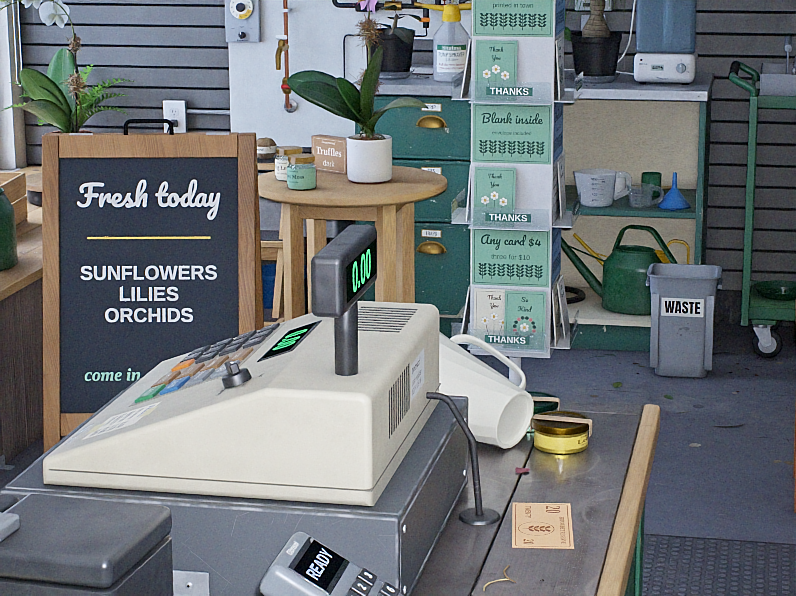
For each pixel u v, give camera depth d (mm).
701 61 6304
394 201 4936
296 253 5098
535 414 2293
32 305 5176
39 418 5262
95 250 4766
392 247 5046
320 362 1837
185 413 1776
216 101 6696
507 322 4834
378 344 1903
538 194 4757
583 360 6043
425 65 6454
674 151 6379
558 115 4801
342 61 6546
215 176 4761
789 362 6006
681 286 5745
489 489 2128
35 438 5240
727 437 5241
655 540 4447
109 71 6754
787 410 5491
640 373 5889
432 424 2012
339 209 5052
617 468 2198
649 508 4678
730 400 5594
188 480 1786
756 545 4412
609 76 6014
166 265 4765
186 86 6706
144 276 4765
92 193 4764
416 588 1843
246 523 1762
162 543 1669
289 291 5123
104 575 1554
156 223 4763
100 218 4764
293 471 1761
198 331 4766
